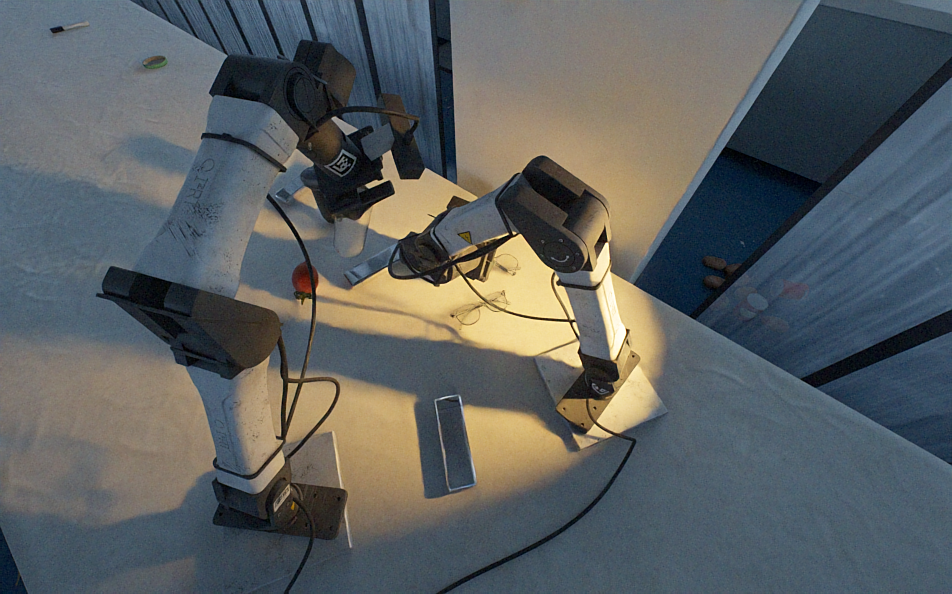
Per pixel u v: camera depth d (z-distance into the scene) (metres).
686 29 0.540
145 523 0.590
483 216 0.483
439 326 0.788
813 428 0.671
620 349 0.565
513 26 0.706
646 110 0.650
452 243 0.563
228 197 0.325
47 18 1.676
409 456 0.644
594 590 0.542
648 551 0.568
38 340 0.771
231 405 0.394
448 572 0.554
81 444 0.656
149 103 1.278
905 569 0.556
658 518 0.592
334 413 0.686
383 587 0.544
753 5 0.479
